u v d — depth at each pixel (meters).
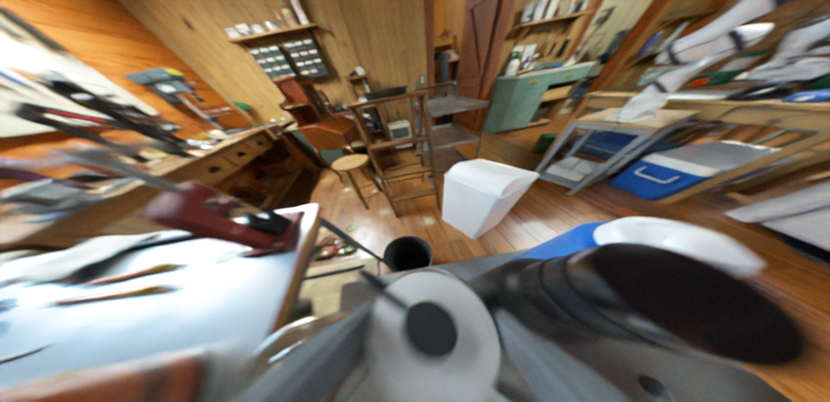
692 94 0.907
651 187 1.105
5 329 0.268
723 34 0.602
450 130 1.671
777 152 0.717
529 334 0.064
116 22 1.216
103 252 0.366
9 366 0.221
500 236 1.099
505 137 2.434
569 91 2.155
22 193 0.470
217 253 0.335
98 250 0.377
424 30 1.677
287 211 0.420
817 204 0.673
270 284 0.260
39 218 0.523
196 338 0.213
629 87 1.226
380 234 1.276
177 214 0.199
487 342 0.074
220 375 0.180
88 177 0.829
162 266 0.317
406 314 0.081
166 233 0.424
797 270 0.729
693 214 1.015
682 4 1.828
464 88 2.688
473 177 0.709
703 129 1.779
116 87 1.089
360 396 0.197
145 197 0.733
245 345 0.199
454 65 3.038
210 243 0.364
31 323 0.270
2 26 0.774
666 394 0.166
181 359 0.177
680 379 0.172
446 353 0.068
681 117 0.806
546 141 1.740
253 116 2.101
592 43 2.875
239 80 1.780
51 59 0.891
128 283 0.307
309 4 1.424
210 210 0.243
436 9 3.009
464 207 0.900
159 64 1.391
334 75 1.874
